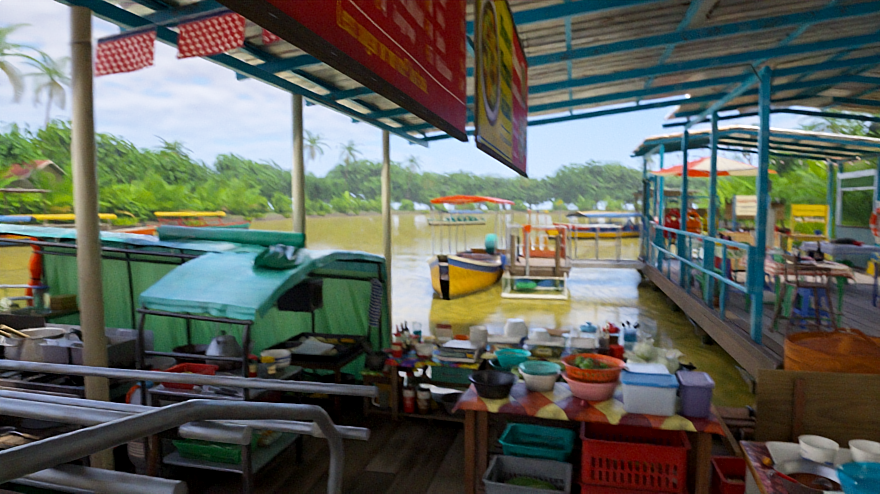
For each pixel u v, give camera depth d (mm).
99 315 2421
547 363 2592
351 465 3009
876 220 11685
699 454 2146
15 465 439
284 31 641
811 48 4971
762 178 5493
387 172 6268
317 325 4286
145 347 3173
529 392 2477
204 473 2897
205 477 2854
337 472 1104
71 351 2887
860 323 6597
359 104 5514
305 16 702
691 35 4220
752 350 5366
